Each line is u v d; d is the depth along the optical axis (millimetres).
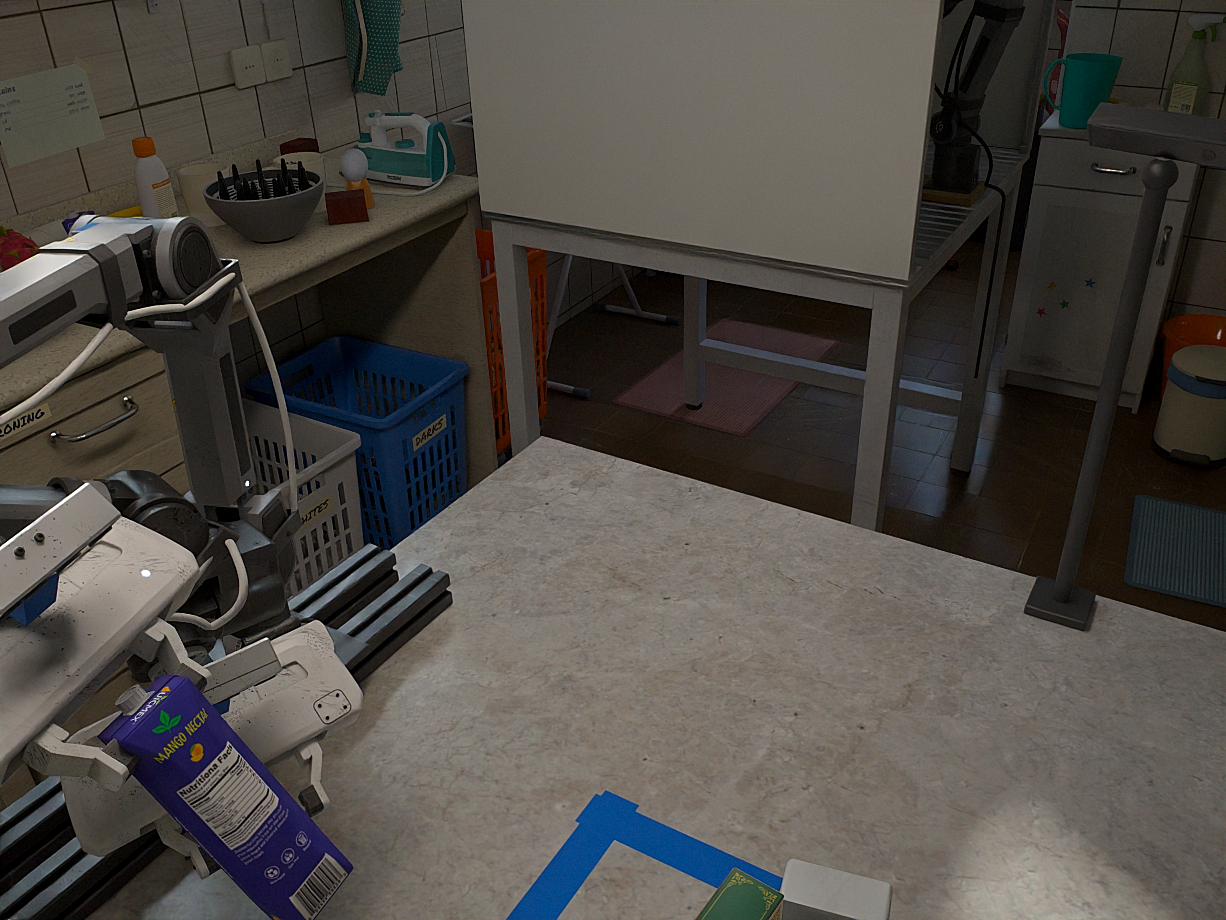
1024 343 3126
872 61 1589
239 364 2505
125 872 822
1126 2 2878
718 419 3115
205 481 866
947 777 897
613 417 3155
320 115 2546
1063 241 2938
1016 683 993
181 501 704
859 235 1725
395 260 2482
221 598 753
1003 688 988
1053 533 2566
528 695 1001
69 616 561
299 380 2691
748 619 1088
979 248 4339
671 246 1933
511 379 2313
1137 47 2913
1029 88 2341
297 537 2118
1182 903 783
